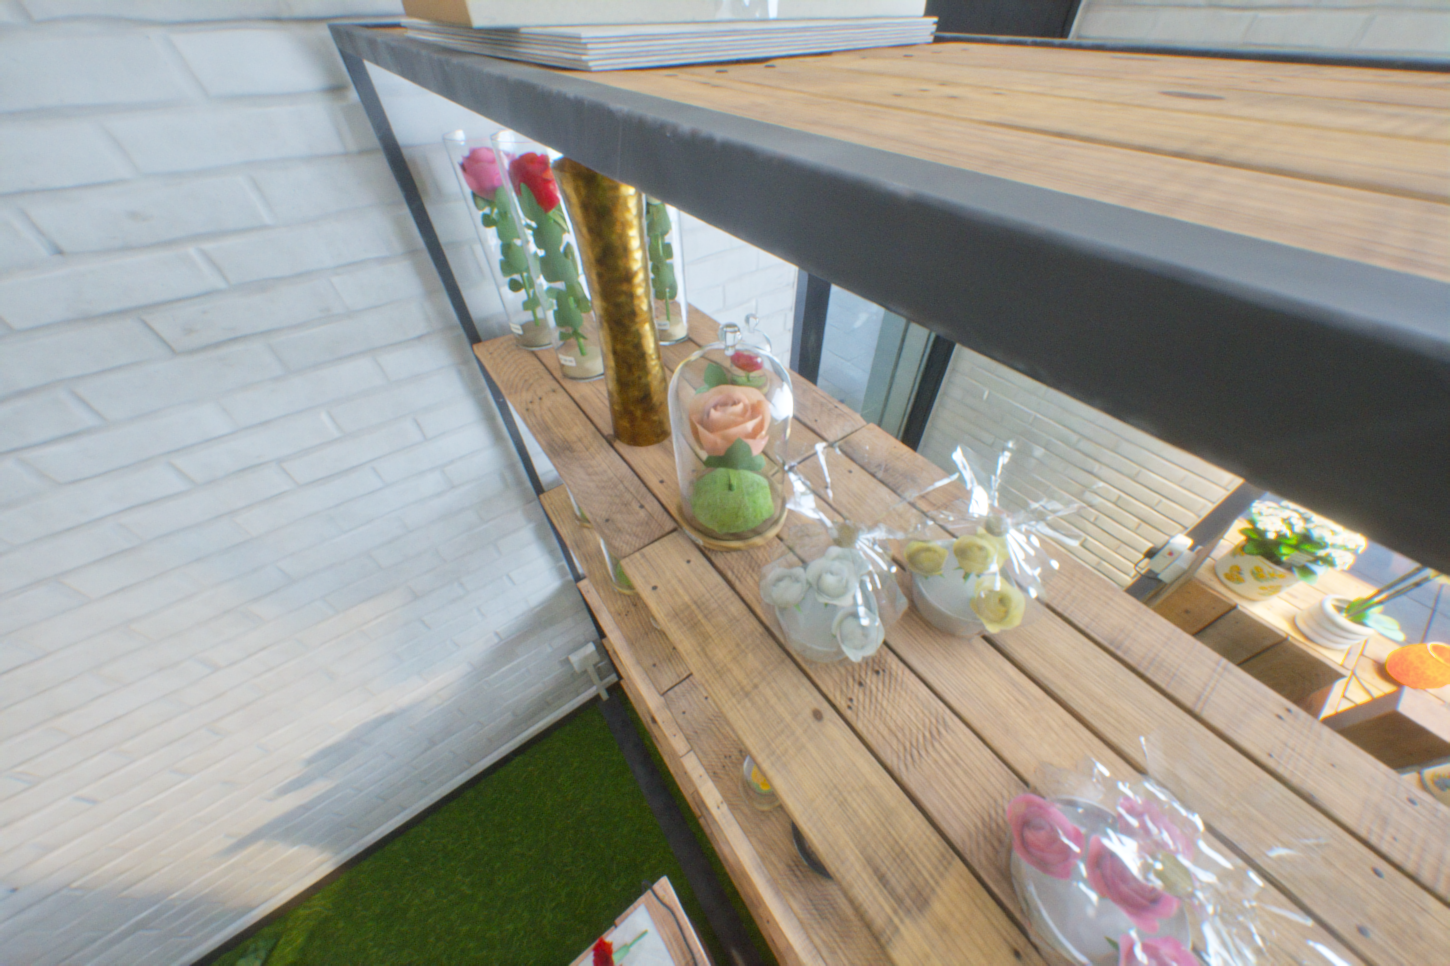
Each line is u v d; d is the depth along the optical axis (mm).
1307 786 356
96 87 487
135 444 658
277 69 547
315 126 590
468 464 976
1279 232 75
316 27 549
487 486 1033
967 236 71
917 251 78
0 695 730
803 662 423
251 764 1086
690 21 292
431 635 1183
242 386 694
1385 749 1008
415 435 879
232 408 700
